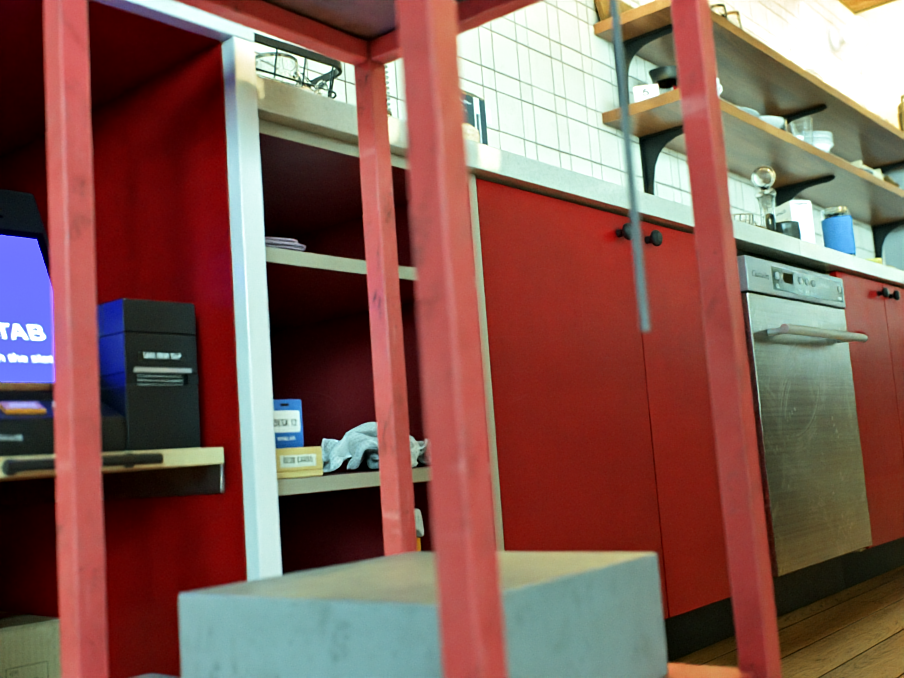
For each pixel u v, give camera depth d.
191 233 1.168
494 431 1.449
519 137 2.720
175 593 1.159
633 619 0.795
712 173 0.861
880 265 2.830
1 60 1.154
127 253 1.255
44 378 1.034
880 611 2.249
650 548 1.734
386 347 1.090
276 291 1.369
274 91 1.180
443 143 0.566
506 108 2.689
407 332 1.547
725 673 0.824
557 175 1.620
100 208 1.301
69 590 0.781
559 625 0.716
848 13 5.103
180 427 1.081
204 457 1.071
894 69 5.031
